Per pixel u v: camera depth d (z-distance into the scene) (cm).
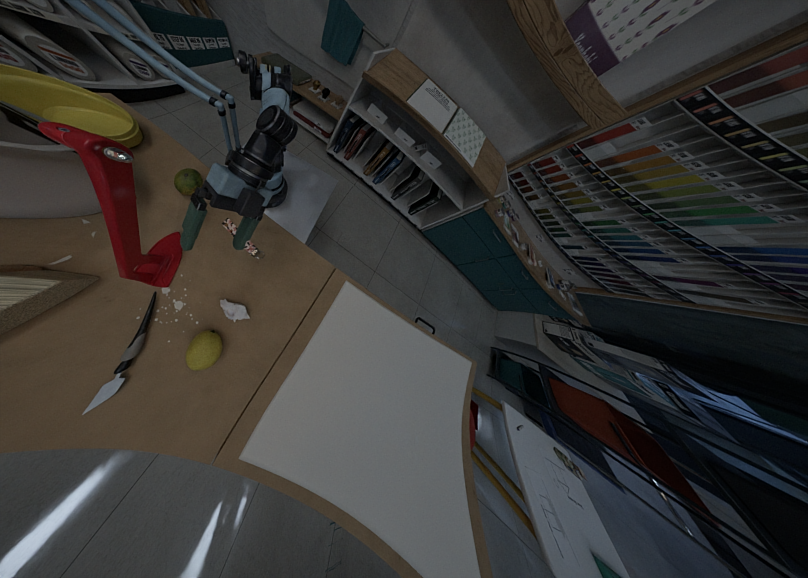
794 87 66.3
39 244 29.8
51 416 26.3
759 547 101.5
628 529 179.4
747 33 63.9
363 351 49.1
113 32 30.3
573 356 170.0
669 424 114.4
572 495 104.9
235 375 34.9
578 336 151.2
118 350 28.9
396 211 177.8
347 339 48.5
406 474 42.3
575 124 79.7
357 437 40.2
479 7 69.5
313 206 77.3
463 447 51.8
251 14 115.4
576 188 96.2
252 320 40.8
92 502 67.0
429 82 92.1
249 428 32.5
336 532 88.2
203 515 73.3
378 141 161.3
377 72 85.8
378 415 44.2
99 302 29.6
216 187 19.5
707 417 159.4
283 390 37.9
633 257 111.0
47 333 27.6
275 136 22.2
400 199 171.3
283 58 124.4
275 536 79.7
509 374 159.2
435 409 51.7
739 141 73.4
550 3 59.0
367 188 171.5
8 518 63.9
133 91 105.5
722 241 95.2
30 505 64.7
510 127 91.1
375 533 37.0
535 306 151.6
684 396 162.2
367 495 37.7
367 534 36.4
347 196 159.7
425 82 91.3
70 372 27.2
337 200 154.5
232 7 119.5
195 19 117.5
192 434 29.5
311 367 42.5
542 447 108.1
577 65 63.6
